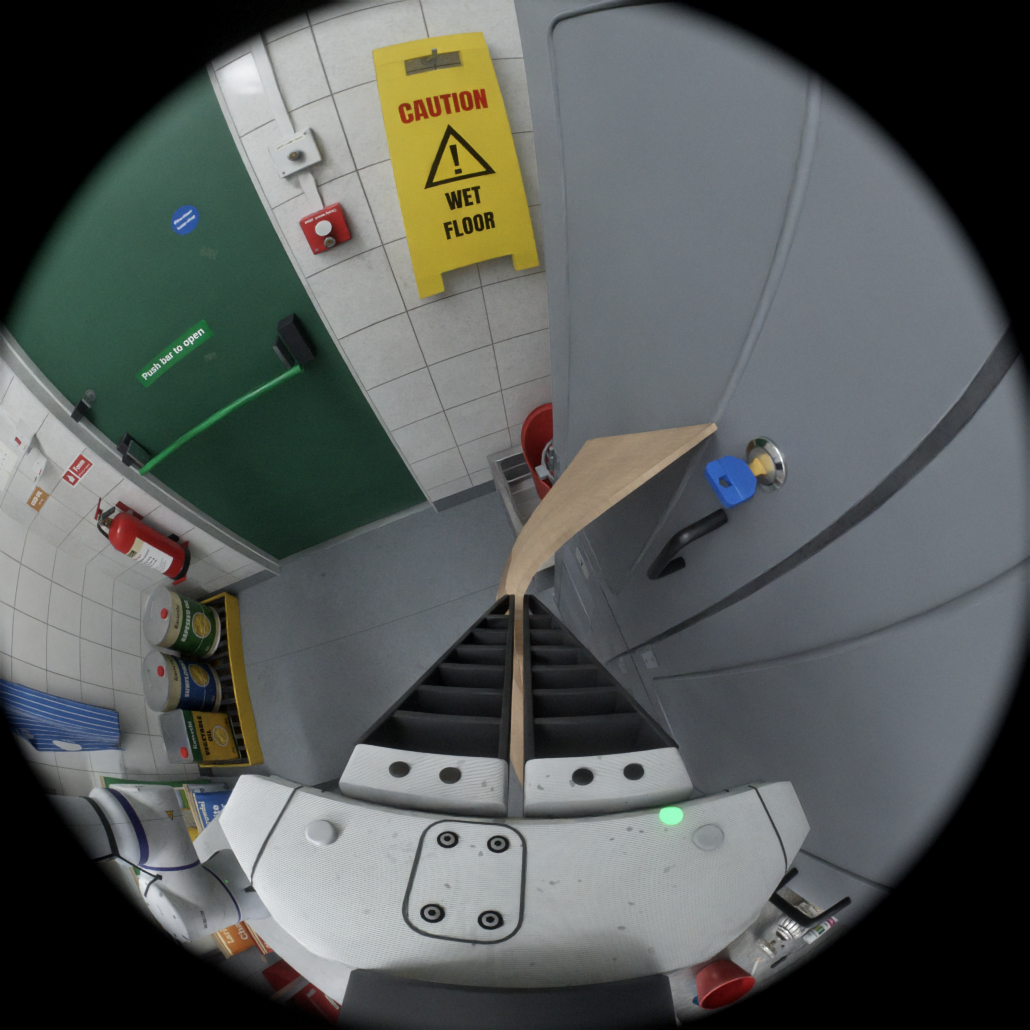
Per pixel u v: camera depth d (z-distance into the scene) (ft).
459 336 3.143
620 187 0.447
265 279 2.125
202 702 3.852
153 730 3.198
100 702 2.400
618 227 0.525
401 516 5.665
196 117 0.652
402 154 1.474
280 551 5.381
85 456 2.016
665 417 0.697
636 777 0.196
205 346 2.300
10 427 1.011
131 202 0.862
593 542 1.666
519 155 1.784
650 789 0.186
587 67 0.269
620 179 0.433
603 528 1.433
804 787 0.441
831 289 0.225
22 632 1.355
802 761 0.456
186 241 1.464
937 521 0.182
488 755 0.276
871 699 0.290
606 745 0.270
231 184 1.310
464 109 1.288
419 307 2.738
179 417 2.693
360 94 1.046
